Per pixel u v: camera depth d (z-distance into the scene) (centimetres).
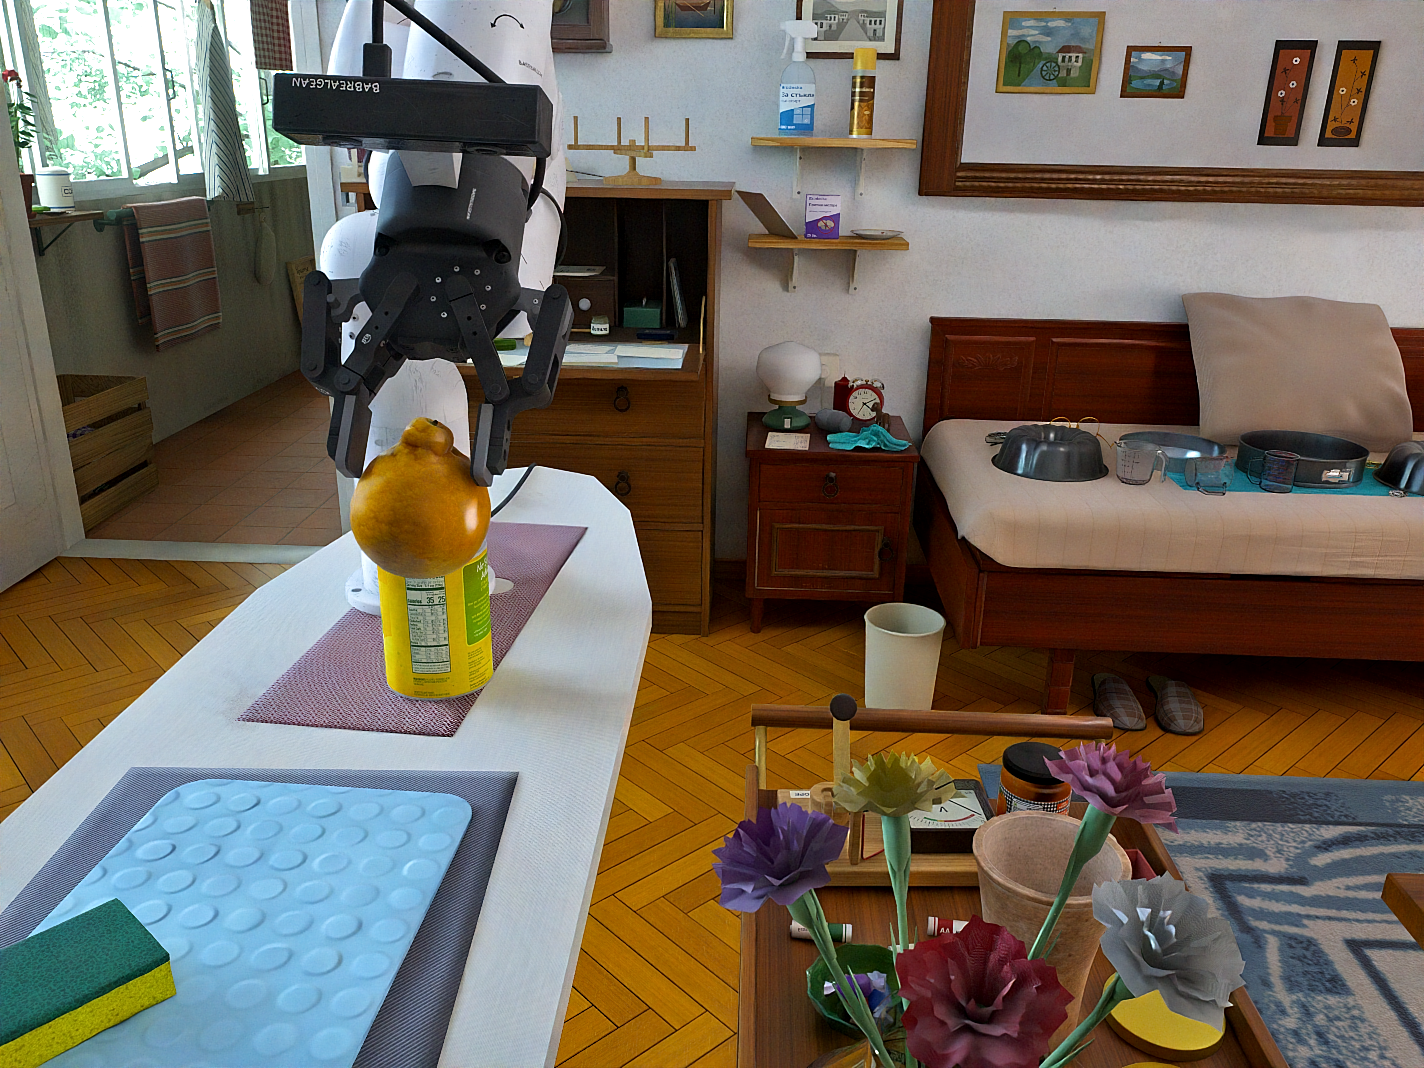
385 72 52.2
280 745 72.9
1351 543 226.6
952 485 260.7
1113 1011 84.8
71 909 56.9
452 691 78.8
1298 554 228.0
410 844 62.4
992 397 302.4
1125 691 254.7
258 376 547.2
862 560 281.9
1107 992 45.4
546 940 55.9
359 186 255.4
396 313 56.8
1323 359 273.8
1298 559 228.4
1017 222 291.6
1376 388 271.6
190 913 56.7
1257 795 223.1
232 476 414.0
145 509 377.6
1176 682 257.1
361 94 51.2
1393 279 291.8
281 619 91.3
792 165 289.6
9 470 309.2
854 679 268.9
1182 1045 81.7
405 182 56.8
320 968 53.2
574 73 284.8
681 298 290.2
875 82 275.0
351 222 85.1
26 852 61.9
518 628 90.3
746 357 307.0
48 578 319.8
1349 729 250.0
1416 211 285.9
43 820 64.7
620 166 291.8
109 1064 47.6
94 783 68.4
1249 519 227.9
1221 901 192.0
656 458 274.2
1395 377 275.1
